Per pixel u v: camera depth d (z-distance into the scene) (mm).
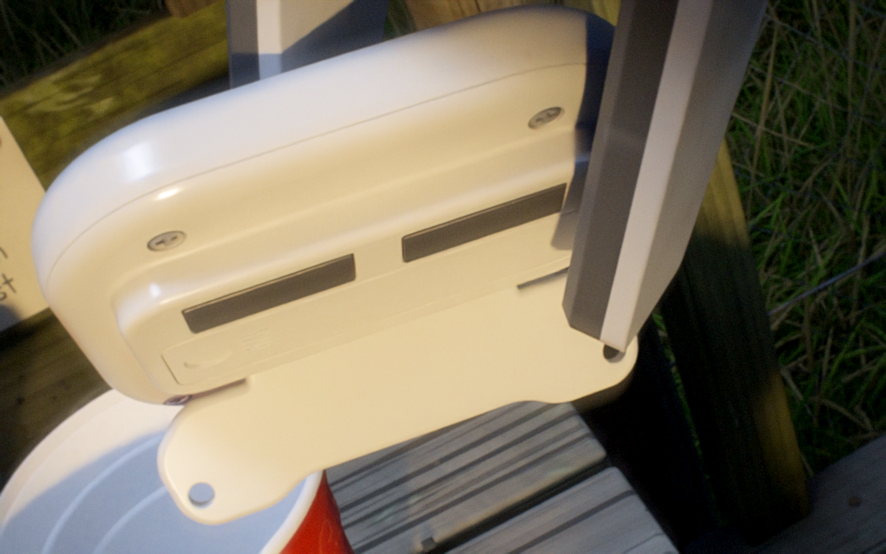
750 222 1694
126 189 130
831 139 1835
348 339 167
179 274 139
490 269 163
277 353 163
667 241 143
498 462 392
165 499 300
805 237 1654
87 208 132
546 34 138
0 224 519
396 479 401
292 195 137
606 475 372
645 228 132
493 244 156
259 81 136
